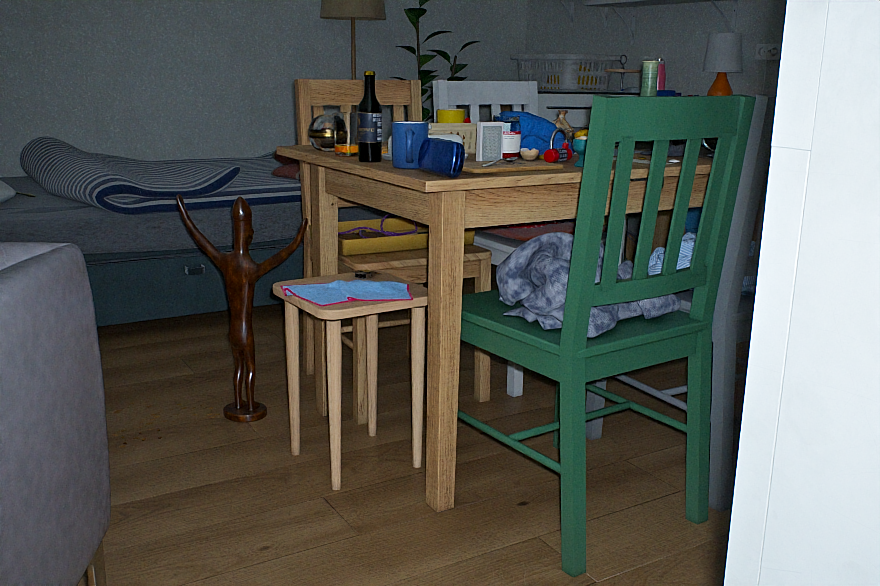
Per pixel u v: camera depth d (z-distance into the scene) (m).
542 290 1.776
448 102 2.842
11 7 3.892
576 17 4.921
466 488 2.072
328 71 4.726
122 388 2.664
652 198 1.624
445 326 1.846
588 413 1.988
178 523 1.891
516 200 1.891
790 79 0.520
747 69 3.973
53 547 1.049
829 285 0.509
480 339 1.876
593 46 4.830
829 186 0.502
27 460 0.967
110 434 2.334
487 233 2.770
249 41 4.471
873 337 0.486
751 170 1.795
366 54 4.818
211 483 2.075
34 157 3.696
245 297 2.368
